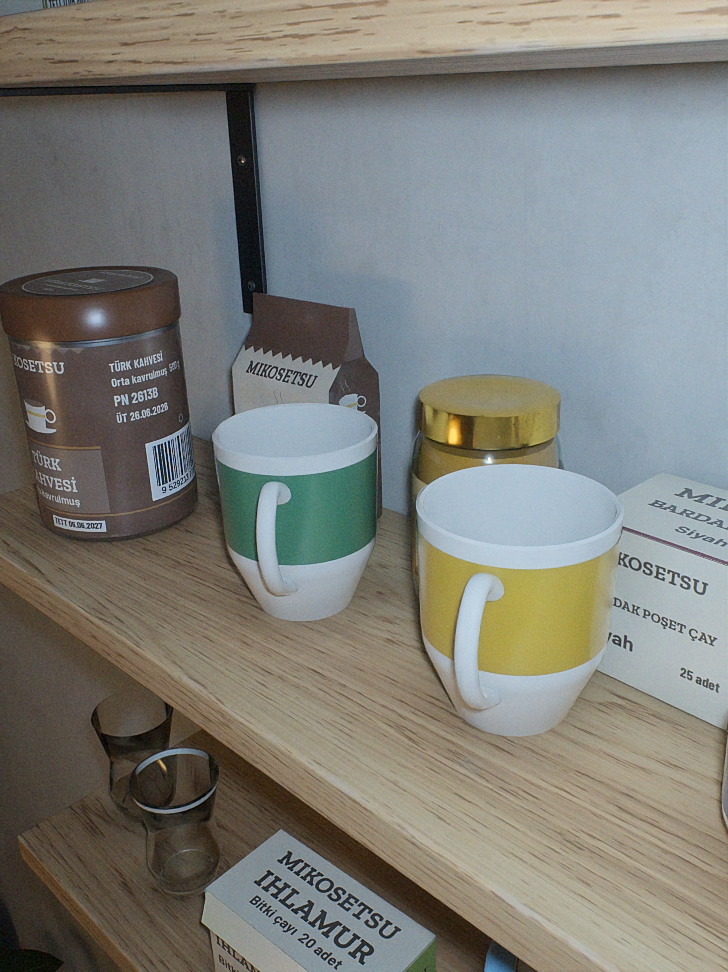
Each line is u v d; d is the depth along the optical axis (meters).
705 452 0.427
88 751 1.135
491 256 0.479
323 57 0.249
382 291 0.542
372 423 0.458
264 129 0.571
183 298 0.690
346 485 0.431
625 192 0.416
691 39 0.181
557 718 0.379
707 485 0.423
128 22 0.305
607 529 0.340
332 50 0.246
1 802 1.498
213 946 0.586
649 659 0.397
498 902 0.308
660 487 0.423
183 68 0.293
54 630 1.091
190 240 0.661
